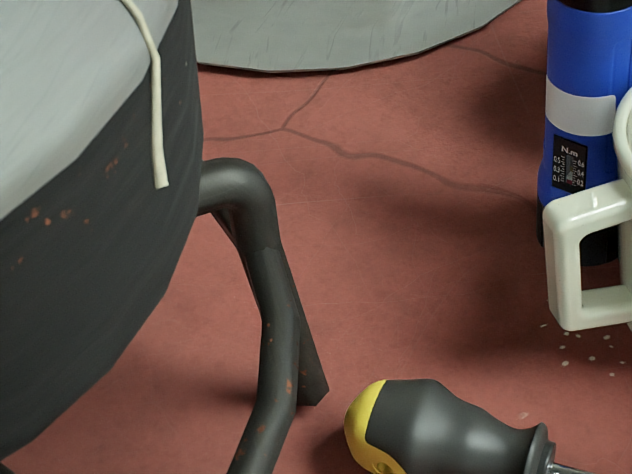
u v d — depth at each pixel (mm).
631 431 508
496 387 526
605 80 501
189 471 512
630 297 510
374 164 612
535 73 643
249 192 444
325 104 641
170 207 352
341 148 620
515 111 627
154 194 339
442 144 617
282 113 639
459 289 560
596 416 513
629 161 470
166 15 328
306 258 578
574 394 521
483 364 534
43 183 296
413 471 478
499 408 519
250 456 405
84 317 329
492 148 612
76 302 324
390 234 583
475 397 524
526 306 551
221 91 653
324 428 520
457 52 658
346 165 613
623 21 485
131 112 317
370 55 652
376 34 662
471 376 530
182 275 577
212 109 645
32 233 300
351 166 612
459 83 643
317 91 647
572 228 469
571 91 508
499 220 583
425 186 600
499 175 601
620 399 518
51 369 327
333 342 547
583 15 483
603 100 507
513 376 529
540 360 533
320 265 575
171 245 358
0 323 306
